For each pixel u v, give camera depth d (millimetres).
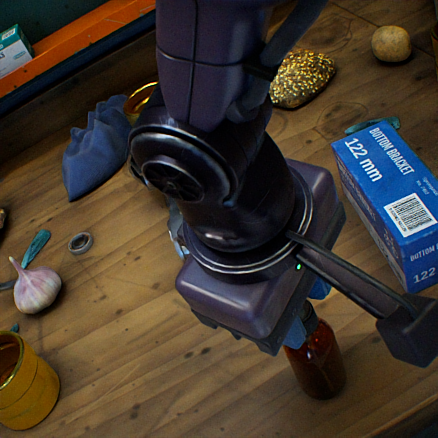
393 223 442
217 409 475
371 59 714
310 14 143
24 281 635
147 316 581
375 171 488
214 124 209
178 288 305
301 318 378
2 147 933
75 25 831
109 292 628
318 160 628
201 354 521
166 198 682
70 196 771
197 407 484
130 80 926
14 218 817
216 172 220
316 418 431
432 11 732
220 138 215
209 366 508
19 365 512
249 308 279
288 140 673
